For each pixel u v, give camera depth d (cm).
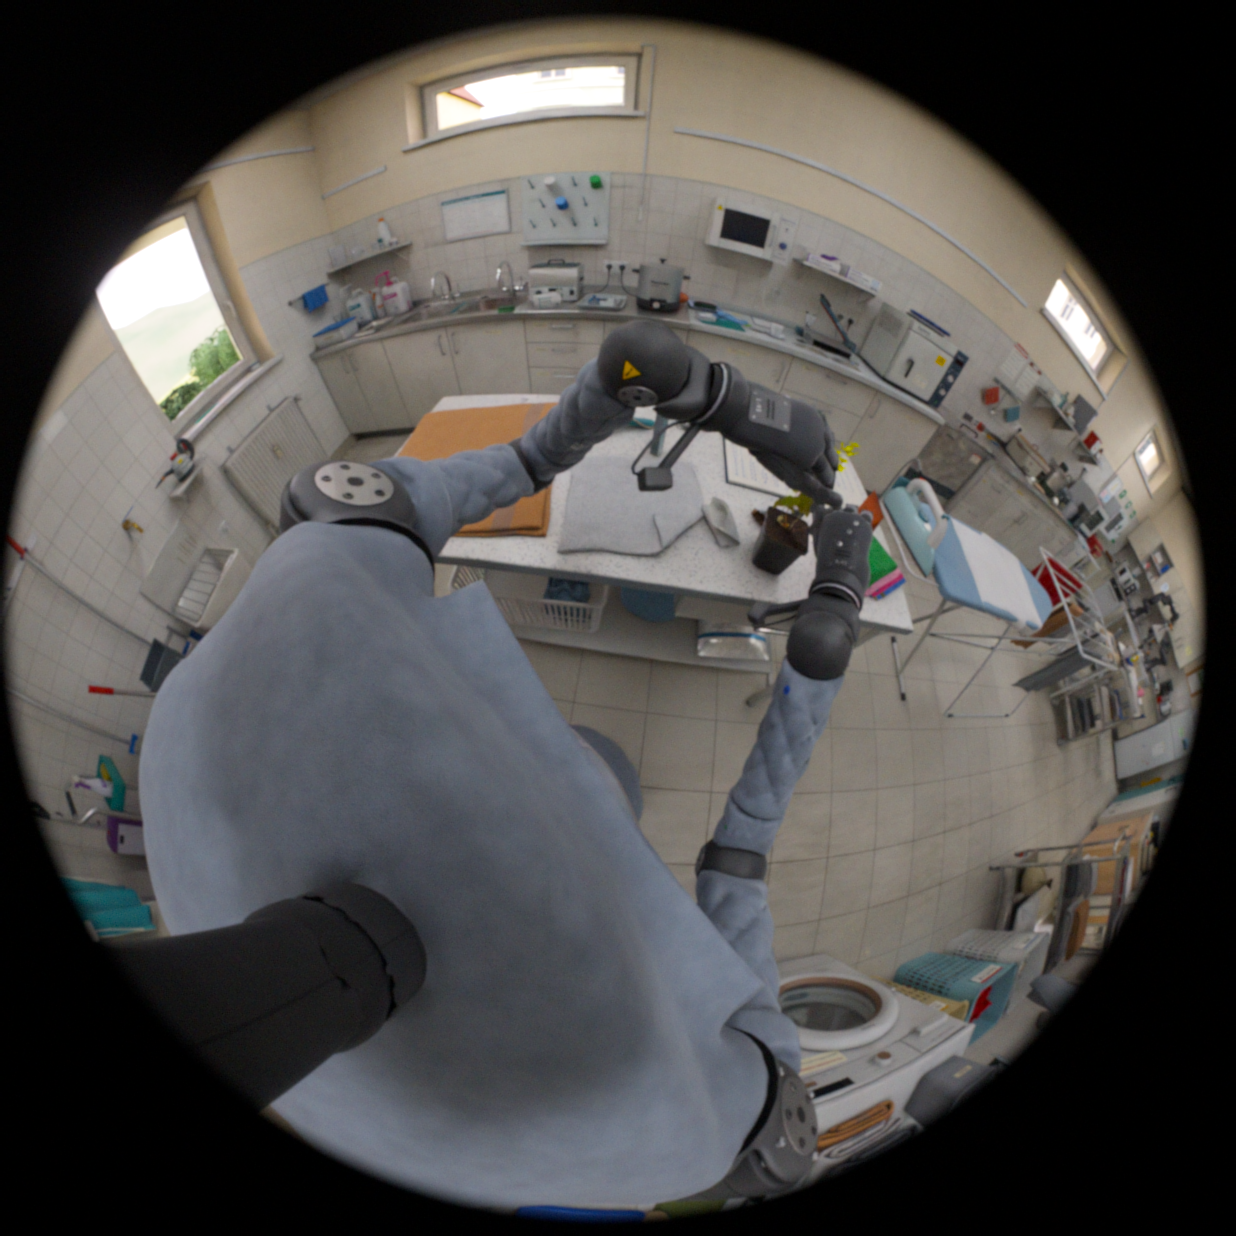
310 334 132.4
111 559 48.3
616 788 37.4
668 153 71.0
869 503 48.6
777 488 72.0
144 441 51.9
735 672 144.8
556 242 126.8
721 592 59.3
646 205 104.6
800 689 29.2
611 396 24.0
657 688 140.7
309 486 16.2
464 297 163.6
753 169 69.3
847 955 81.5
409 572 18.2
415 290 154.4
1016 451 135.4
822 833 111.4
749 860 31.8
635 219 114.0
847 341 140.1
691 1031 8.1
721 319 141.4
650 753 128.5
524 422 80.1
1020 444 128.9
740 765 126.4
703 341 142.7
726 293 149.0
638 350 19.0
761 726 33.9
